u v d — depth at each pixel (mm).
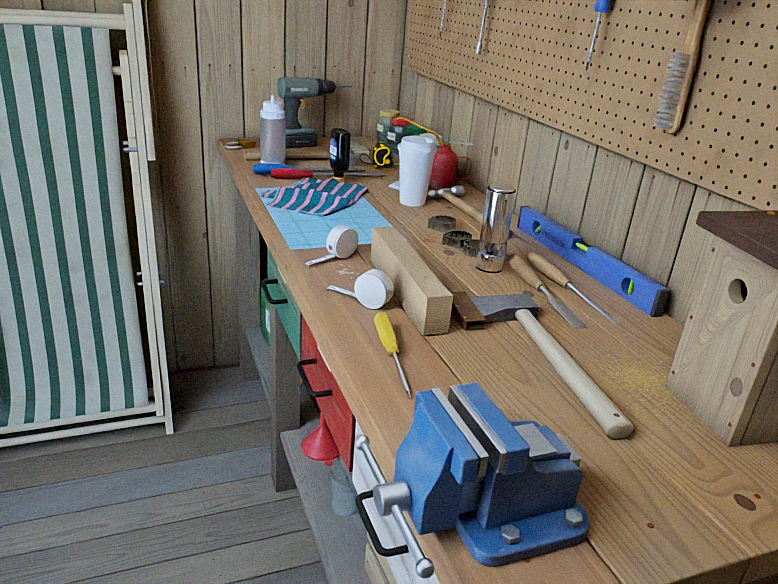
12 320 1920
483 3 1595
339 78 2106
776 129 898
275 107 1721
